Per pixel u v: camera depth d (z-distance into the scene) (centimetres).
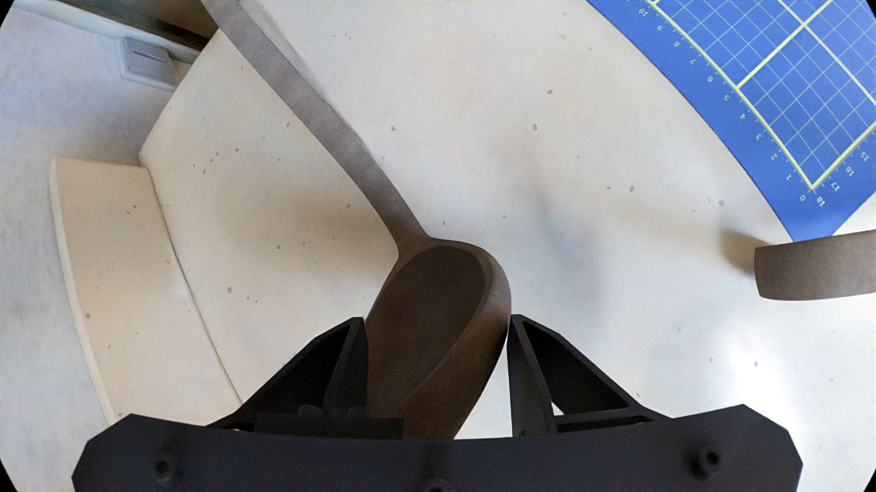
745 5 14.1
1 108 22.3
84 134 28.8
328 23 23.4
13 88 24.0
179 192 28.8
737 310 14.8
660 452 5.3
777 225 14.2
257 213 25.1
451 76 20.1
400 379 15.8
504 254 18.9
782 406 13.6
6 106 22.8
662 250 16.2
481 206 19.4
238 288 25.7
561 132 17.9
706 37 15.0
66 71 29.9
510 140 18.9
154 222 28.4
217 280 26.6
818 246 9.7
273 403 10.2
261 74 20.8
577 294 17.6
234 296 25.8
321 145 23.1
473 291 16.1
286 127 24.3
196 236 27.7
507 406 18.6
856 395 12.2
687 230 15.8
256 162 25.3
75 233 21.7
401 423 6.3
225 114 26.8
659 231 16.3
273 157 24.6
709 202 15.4
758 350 14.3
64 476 14.9
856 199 12.3
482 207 19.3
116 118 33.2
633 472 5.1
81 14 33.0
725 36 14.7
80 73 31.4
